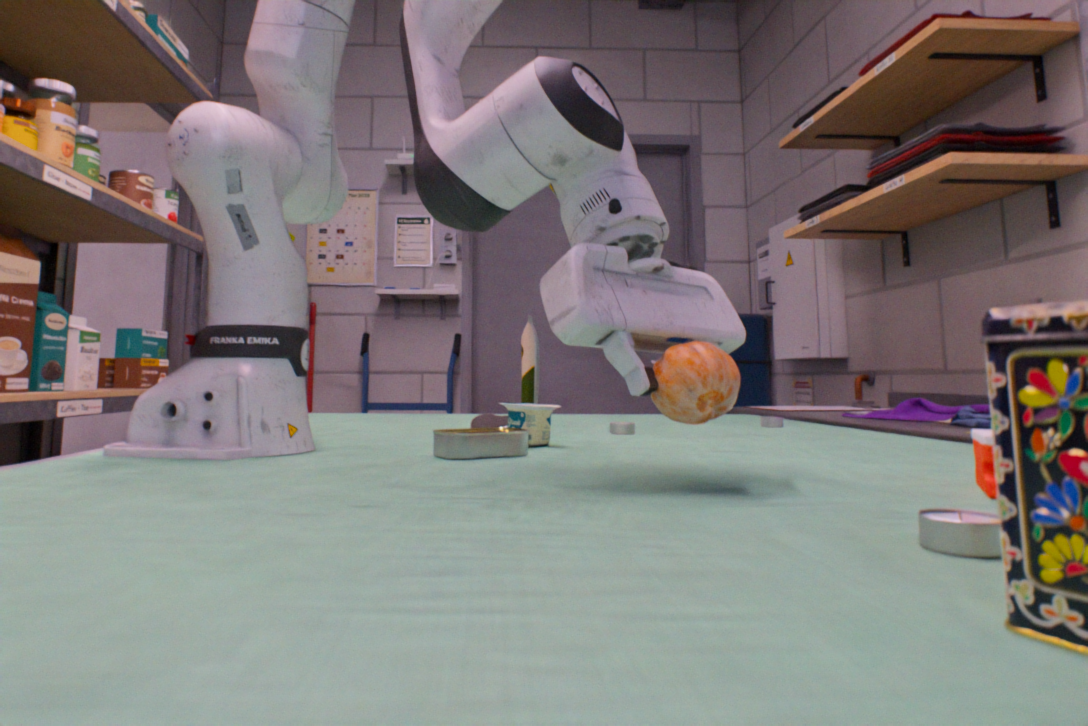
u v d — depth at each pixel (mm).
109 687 195
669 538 383
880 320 2156
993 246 1681
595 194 628
